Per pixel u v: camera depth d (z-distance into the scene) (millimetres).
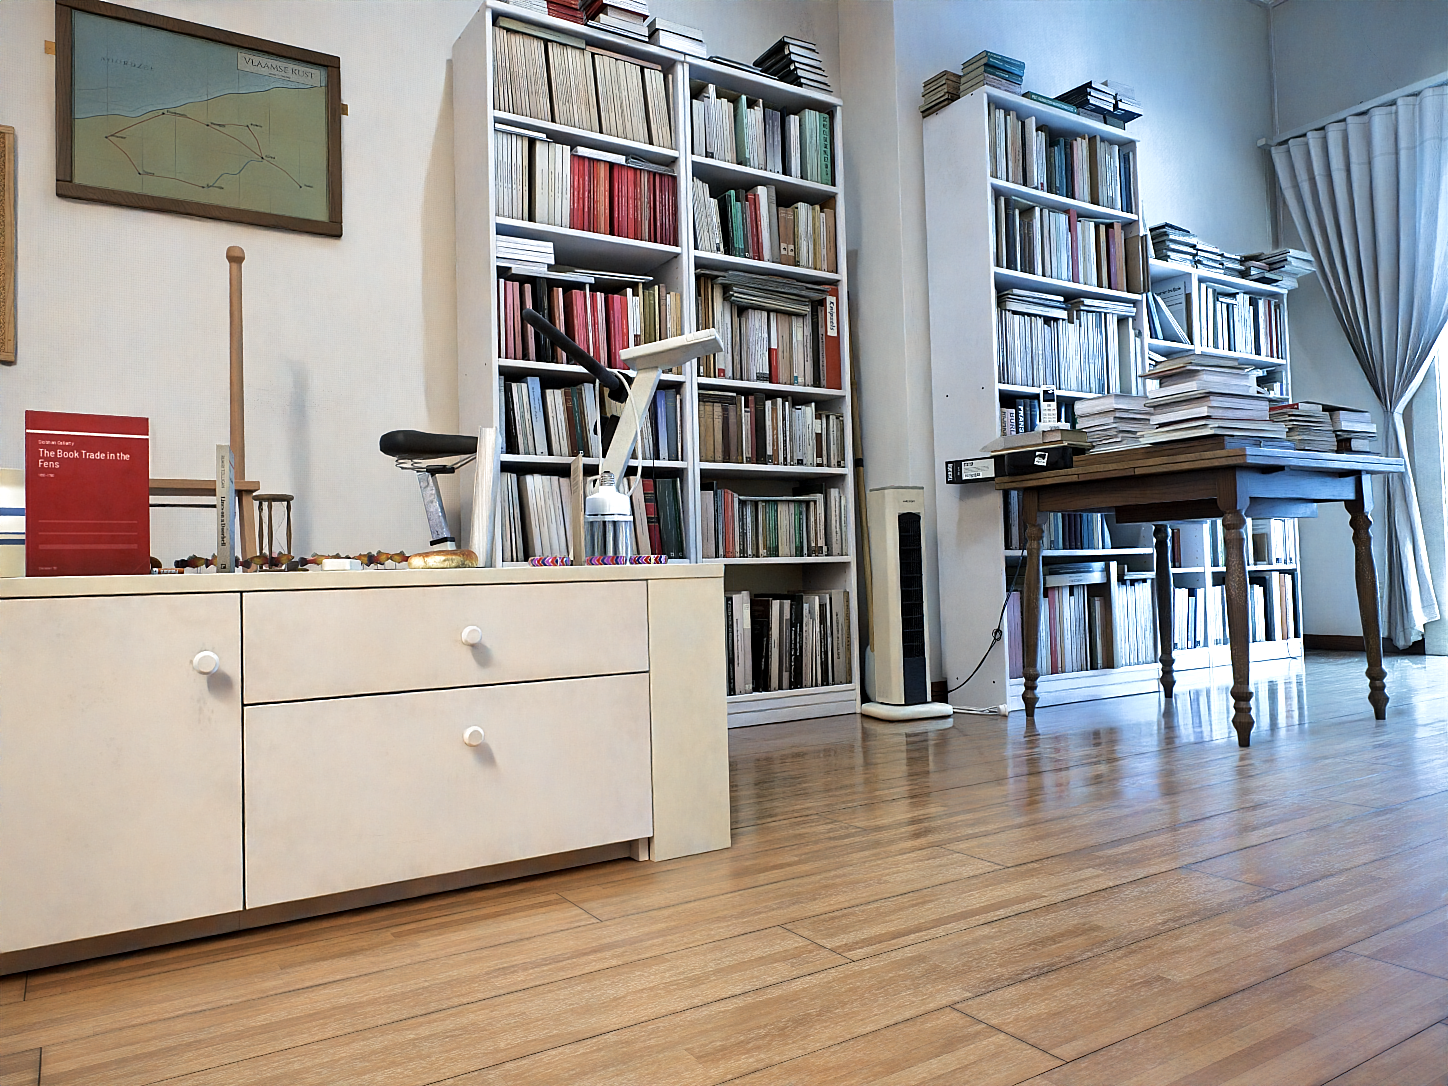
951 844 1710
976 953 1225
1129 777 2206
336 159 2793
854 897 1446
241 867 1331
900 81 3545
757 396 3173
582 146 2958
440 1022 1073
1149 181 4770
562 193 2855
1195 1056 956
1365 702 3241
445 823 1475
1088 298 3668
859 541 3705
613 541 1934
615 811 1619
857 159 3709
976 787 2148
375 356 2846
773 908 1408
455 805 1484
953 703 3438
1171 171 4865
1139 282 3675
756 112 3221
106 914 1250
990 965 1187
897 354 3532
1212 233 5021
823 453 3301
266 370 2694
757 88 3259
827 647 3276
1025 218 3478
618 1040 1021
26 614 1221
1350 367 5036
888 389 3571
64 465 1337
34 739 1220
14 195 2418
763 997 1115
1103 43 4636
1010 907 1386
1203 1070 929
